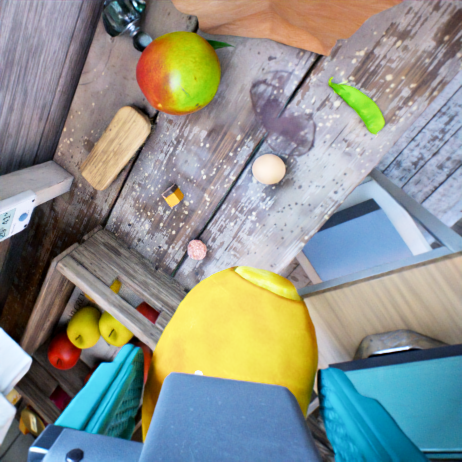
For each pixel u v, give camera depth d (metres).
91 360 0.652
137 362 0.145
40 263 0.665
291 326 0.135
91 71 0.493
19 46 0.403
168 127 0.457
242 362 0.129
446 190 1.015
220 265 0.474
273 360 0.127
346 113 0.356
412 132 1.018
